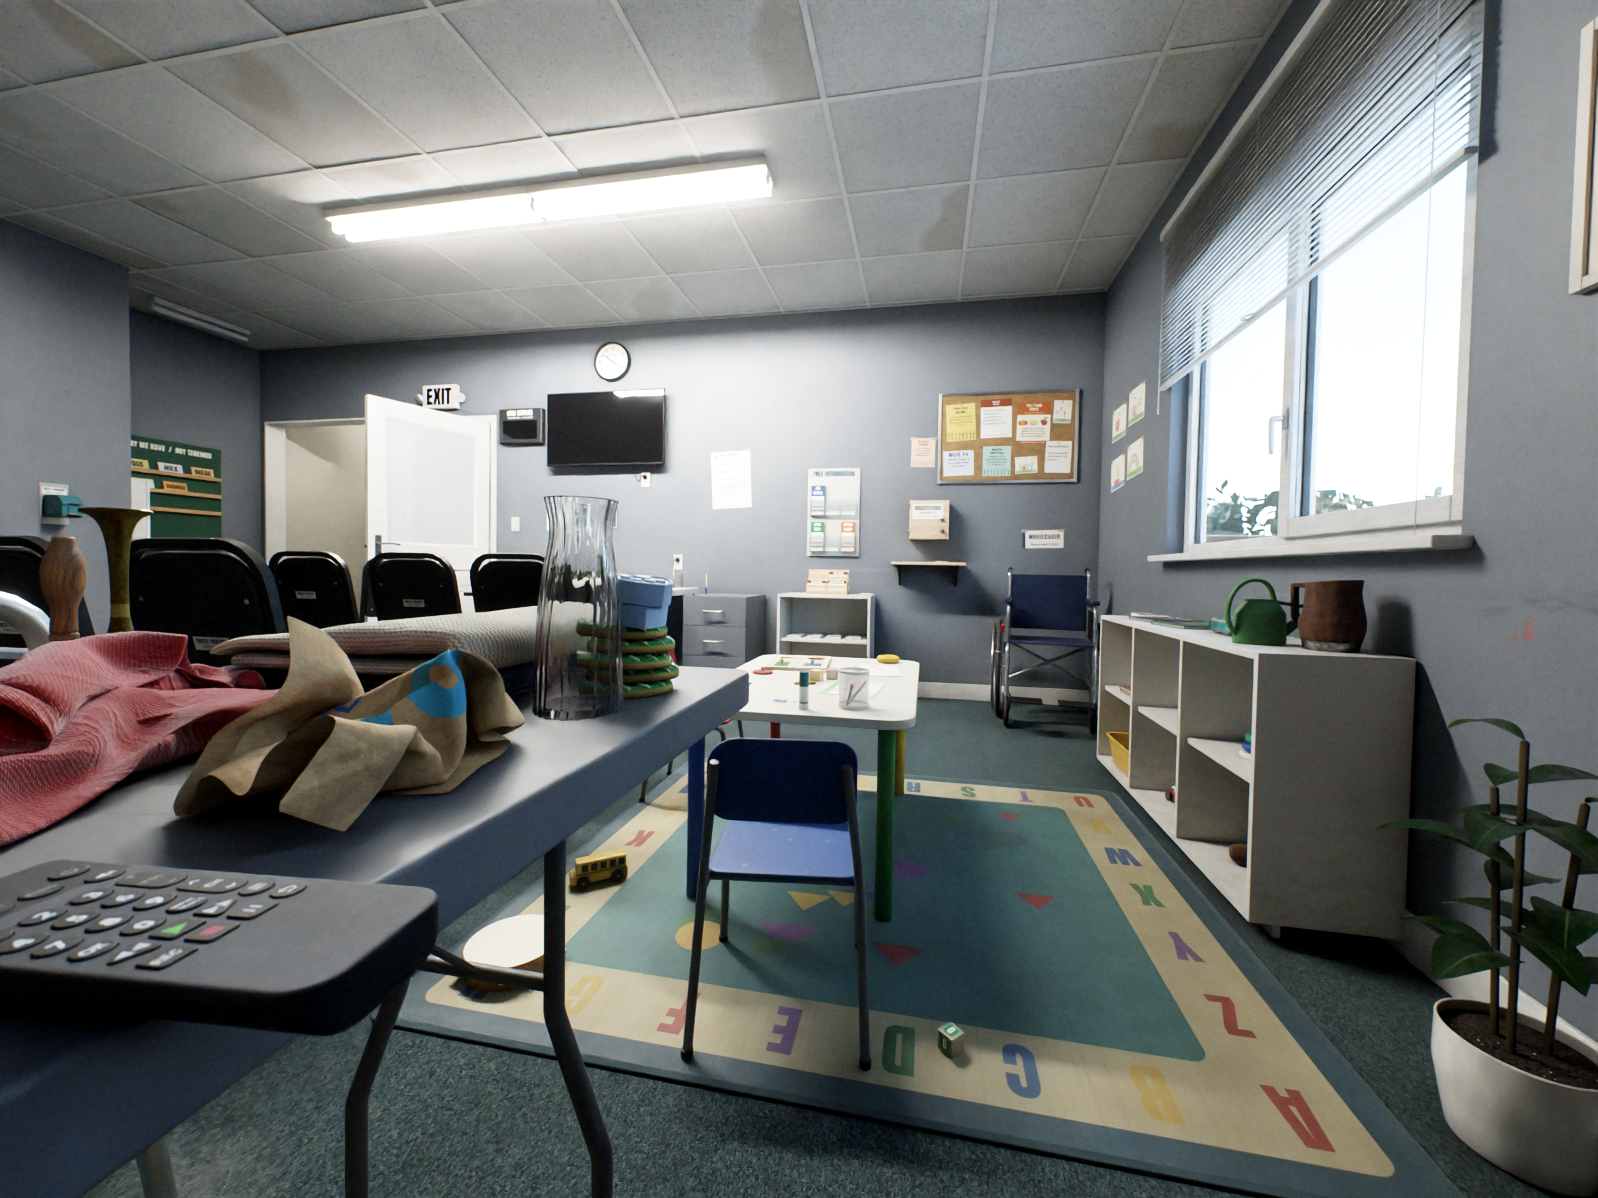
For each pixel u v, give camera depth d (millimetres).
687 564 4529
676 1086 1012
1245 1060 1079
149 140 2658
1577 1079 869
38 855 281
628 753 484
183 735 417
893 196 2968
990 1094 1000
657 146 2648
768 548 4402
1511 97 1186
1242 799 1836
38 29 2105
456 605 2222
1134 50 2122
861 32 2064
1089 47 2111
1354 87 1570
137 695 423
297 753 312
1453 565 1293
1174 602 2737
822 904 1561
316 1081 1010
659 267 3700
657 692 655
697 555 4511
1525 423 1144
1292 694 1424
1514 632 1156
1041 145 2595
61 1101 167
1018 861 1812
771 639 4412
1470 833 876
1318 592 1495
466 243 3465
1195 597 2525
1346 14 1623
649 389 4462
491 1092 995
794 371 4335
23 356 3369
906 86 2293
